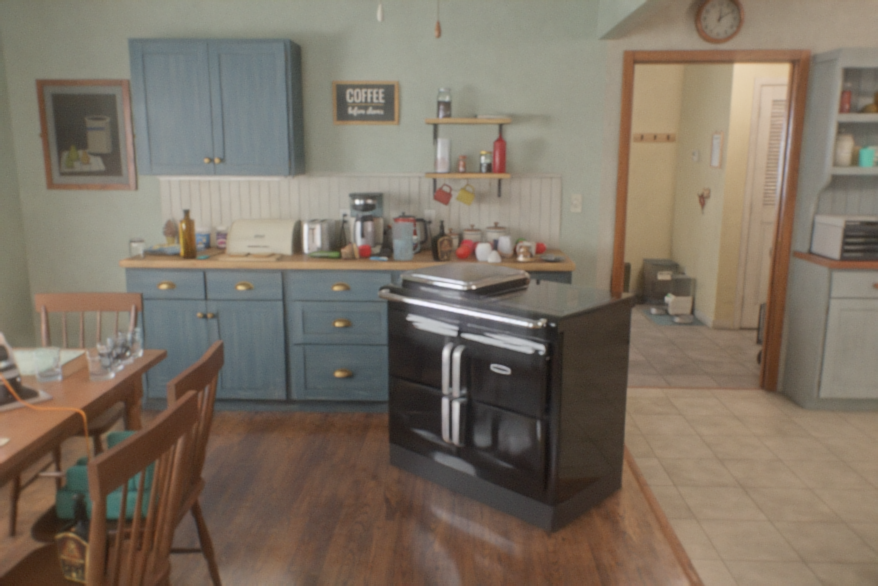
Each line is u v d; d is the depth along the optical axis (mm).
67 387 2348
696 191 6720
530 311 2832
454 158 4422
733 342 5810
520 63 4302
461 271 3351
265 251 4221
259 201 4503
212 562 2481
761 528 2961
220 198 4508
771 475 3442
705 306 6444
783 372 4616
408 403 3329
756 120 5886
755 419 4154
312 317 4051
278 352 4089
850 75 4240
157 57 4061
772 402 4435
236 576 2617
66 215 4571
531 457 2879
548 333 2784
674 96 7194
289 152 4151
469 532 2919
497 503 3094
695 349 5602
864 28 4203
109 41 4355
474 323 3035
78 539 1774
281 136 4115
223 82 4075
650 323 6435
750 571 2660
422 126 4391
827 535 2911
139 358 2672
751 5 4198
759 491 3280
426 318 3198
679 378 4891
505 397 2927
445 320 3130
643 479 3387
